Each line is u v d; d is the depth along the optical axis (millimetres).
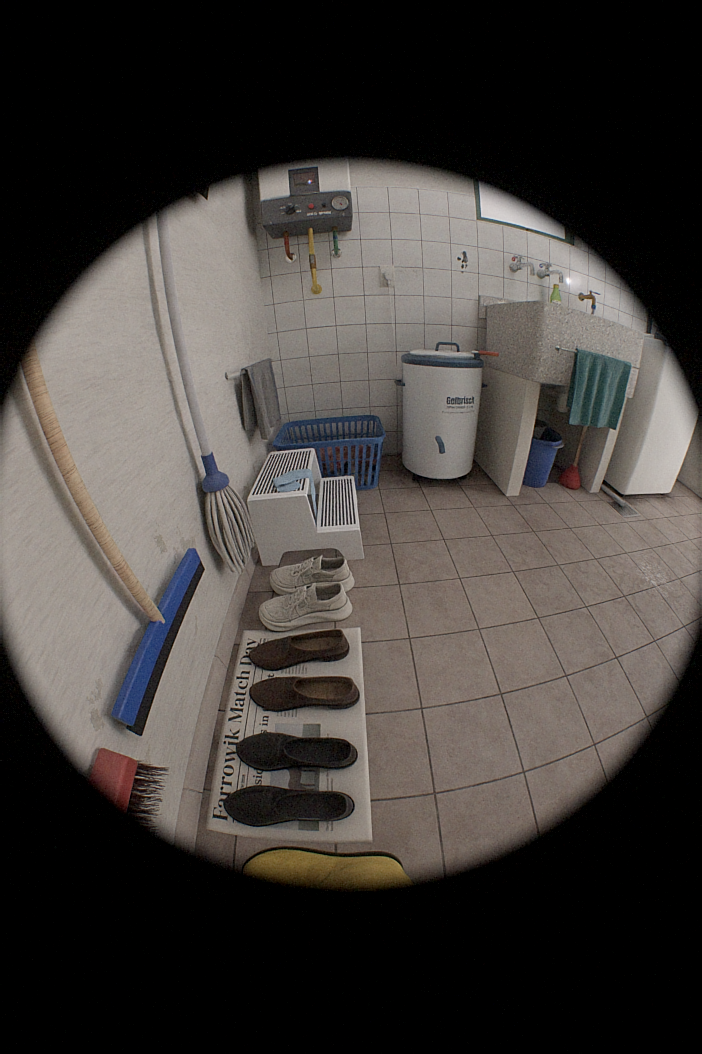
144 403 445
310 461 1056
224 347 794
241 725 569
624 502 1137
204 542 684
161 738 385
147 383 447
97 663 297
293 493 873
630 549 912
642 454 1044
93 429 325
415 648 725
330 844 357
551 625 717
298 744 524
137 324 386
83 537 309
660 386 828
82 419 300
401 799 427
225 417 832
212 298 669
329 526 965
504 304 973
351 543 975
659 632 595
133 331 380
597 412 917
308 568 867
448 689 620
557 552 957
